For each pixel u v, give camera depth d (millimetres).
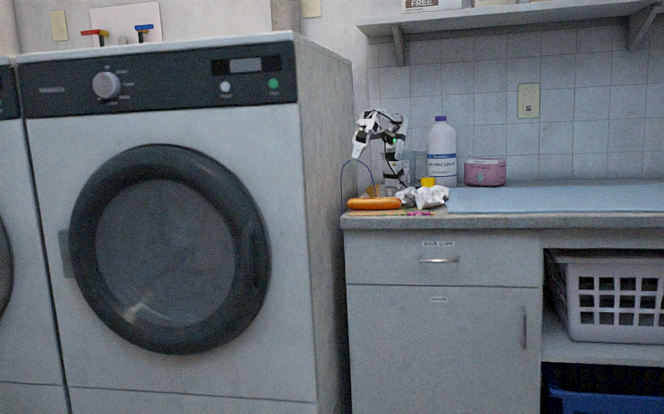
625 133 1734
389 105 1875
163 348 1241
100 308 1255
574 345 1398
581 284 1711
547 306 1676
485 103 1807
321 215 1305
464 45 1785
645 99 1702
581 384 1915
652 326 1360
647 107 1706
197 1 1955
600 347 1379
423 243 1341
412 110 1862
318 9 1866
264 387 1258
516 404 1373
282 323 1216
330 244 1401
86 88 1200
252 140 1146
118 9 2016
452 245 1327
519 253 1297
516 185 1730
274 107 1121
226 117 1148
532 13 1545
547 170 1807
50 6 2082
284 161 1140
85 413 1388
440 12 1546
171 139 1185
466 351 1373
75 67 1195
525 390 1360
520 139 1806
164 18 1994
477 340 1361
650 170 1740
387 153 1617
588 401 1414
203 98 1146
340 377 1511
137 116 1191
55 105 1225
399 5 1811
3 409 1445
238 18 1936
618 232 1256
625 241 1257
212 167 1145
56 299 1335
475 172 1739
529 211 1276
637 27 1598
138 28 1947
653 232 1240
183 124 1172
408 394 1431
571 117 1759
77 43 2088
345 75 1640
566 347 1389
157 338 1242
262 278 1170
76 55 1191
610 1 1450
